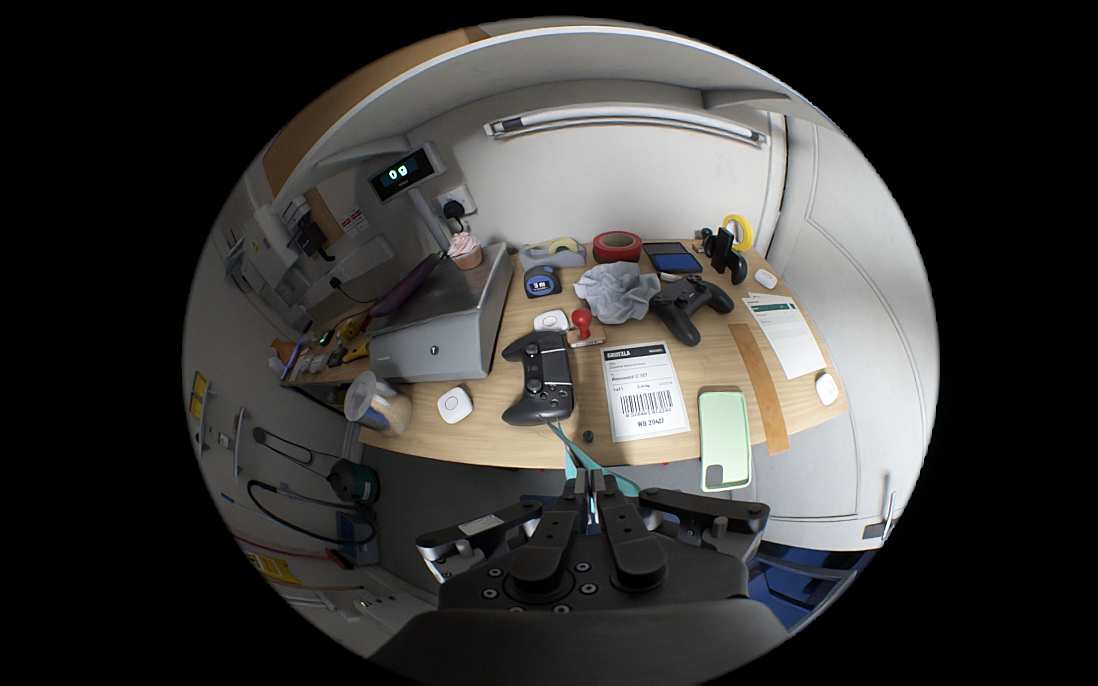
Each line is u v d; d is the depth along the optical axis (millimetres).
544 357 342
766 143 155
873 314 140
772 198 326
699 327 373
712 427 275
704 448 256
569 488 117
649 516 80
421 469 1222
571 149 351
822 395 231
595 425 321
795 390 265
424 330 383
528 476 1118
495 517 79
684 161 336
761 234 452
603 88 180
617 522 62
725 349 339
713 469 934
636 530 55
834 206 137
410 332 390
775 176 256
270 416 593
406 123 169
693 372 332
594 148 345
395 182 289
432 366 379
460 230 550
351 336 598
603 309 428
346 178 280
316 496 764
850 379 242
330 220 378
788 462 476
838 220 152
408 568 807
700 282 351
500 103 219
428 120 214
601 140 323
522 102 223
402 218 476
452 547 57
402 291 397
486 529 69
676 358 351
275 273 369
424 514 1047
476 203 478
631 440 299
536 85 175
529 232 574
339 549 658
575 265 522
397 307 406
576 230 567
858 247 126
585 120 257
